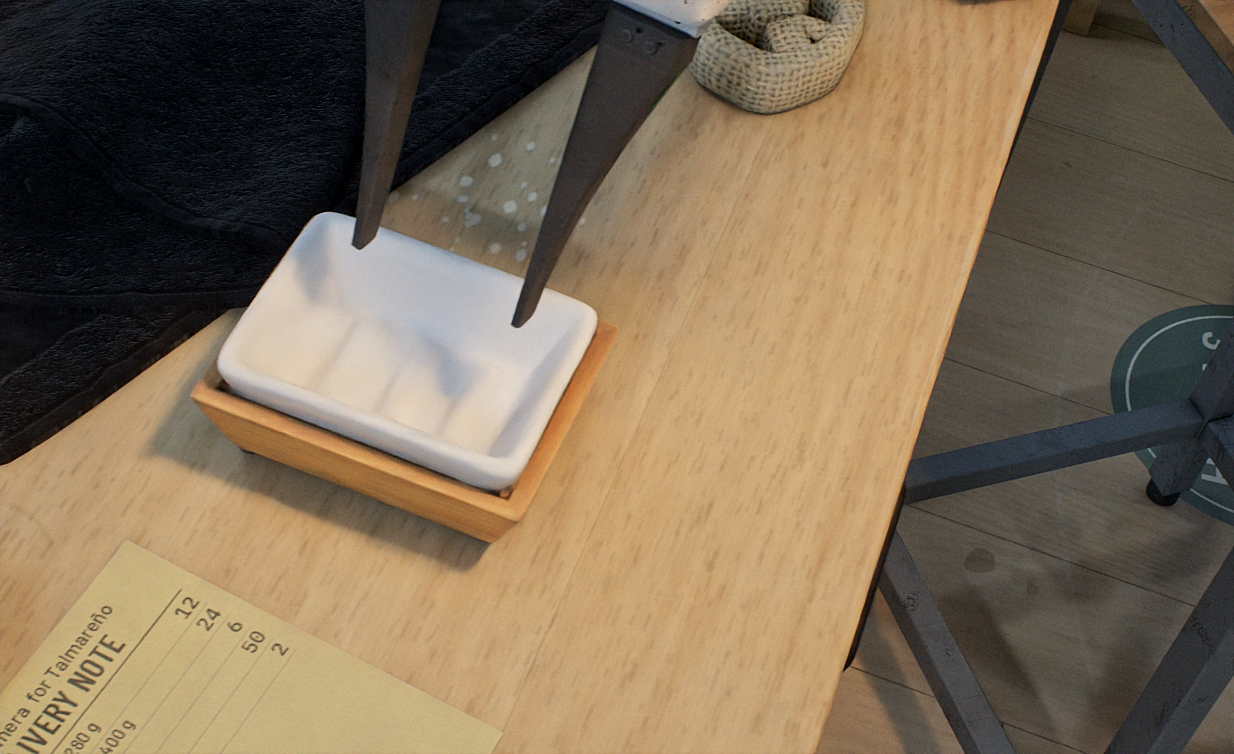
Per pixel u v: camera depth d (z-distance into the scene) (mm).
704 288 821
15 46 833
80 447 735
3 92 799
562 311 740
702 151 871
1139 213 2171
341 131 827
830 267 837
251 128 827
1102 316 2069
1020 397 1987
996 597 1832
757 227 847
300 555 717
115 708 670
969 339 2027
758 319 814
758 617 724
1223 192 2207
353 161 835
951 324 827
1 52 831
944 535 1869
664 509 749
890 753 1717
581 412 773
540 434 702
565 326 741
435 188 838
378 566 718
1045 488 1919
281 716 676
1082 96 2279
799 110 895
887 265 842
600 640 710
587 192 668
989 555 1861
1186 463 1866
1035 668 1790
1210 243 2155
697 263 830
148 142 809
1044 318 2058
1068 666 1795
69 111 795
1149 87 2302
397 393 735
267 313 723
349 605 706
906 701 1751
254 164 815
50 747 659
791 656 716
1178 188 2203
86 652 682
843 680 1757
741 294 822
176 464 735
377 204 710
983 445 1766
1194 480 1898
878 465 775
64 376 749
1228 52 1126
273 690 681
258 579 709
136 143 806
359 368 742
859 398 795
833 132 889
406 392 735
